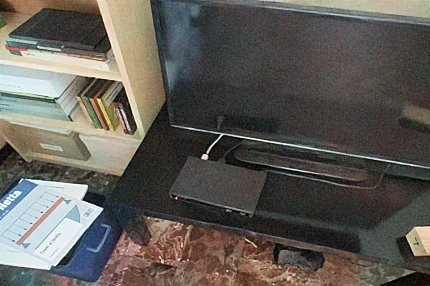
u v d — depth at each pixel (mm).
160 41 757
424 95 723
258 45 706
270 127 940
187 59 786
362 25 615
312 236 855
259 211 902
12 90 1084
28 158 1518
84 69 900
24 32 880
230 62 765
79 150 1372
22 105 1163
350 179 957
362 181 967
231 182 918
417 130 820
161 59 806
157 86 1091
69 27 894
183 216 891
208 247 1272
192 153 1034
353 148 939
